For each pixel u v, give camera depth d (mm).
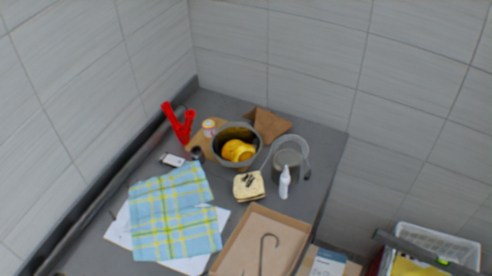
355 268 1409
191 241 827
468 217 1069
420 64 819
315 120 1156
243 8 988
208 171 995
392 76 891
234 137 1050
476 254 1050
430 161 1010
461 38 704
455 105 833
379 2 767
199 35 1149
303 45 978
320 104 1098
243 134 1043
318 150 1032
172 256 797
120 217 887
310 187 936
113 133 953
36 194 732
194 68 1252
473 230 1094
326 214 1503
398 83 895
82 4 694
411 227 1173
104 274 762
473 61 721
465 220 1086
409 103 917
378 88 943
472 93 779
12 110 610
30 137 676
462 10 657
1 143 603
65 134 778
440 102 856
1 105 579
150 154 1051
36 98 663
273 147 1050
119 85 913
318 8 869
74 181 852
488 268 1184
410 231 1193
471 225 1084
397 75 880
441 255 1208
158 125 1117
